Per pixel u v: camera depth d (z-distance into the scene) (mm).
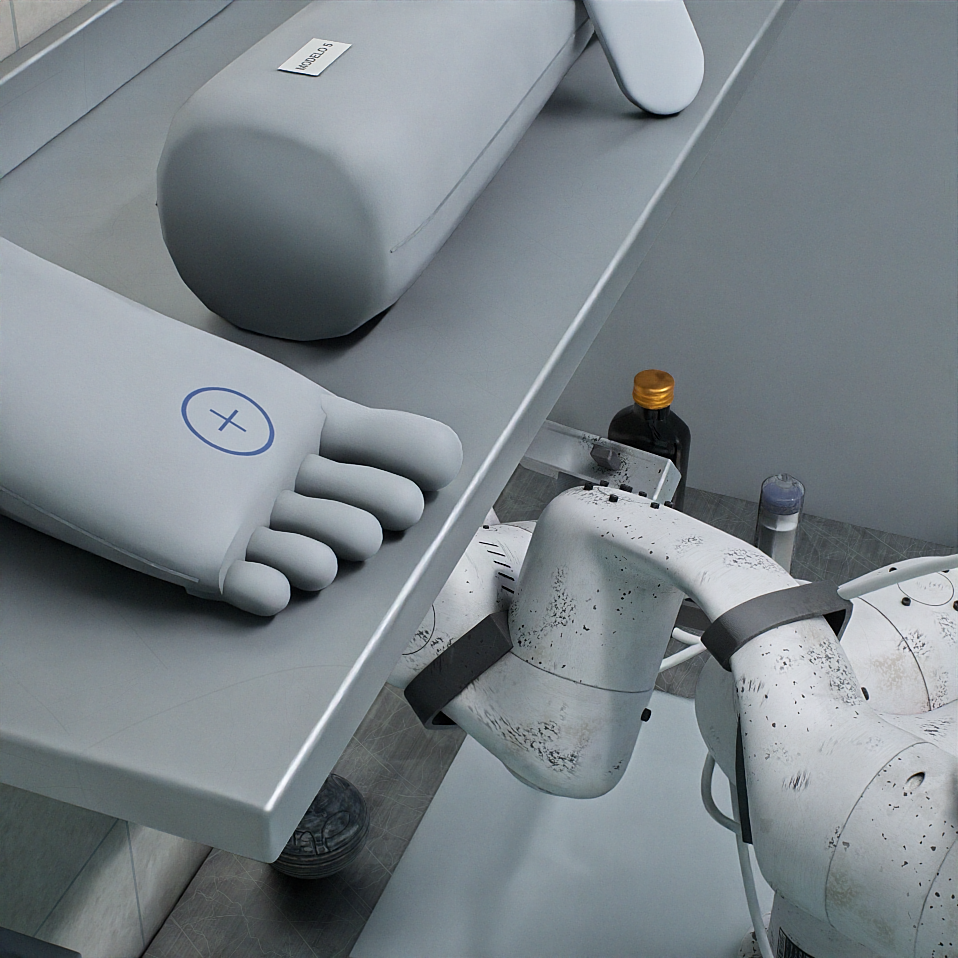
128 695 495
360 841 1123
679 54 794
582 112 809
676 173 766
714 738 885
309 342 646
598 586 786
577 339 663
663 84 795
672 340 1456
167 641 514
